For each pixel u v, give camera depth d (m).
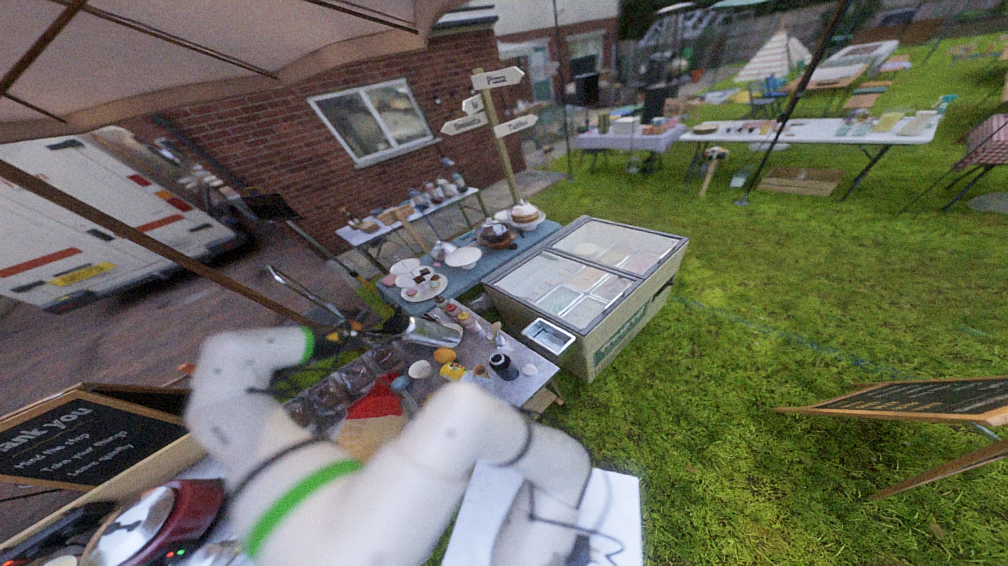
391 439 0.360
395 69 3.092
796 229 2.455
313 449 0.364
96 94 1.221
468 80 3.677
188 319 3.101
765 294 1.968
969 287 1.741
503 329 2.141
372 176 3.497
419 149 3.712
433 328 0.832
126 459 1.464
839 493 1.131
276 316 2.842
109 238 3.180
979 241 1.988
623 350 1.813
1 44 0.874
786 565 1.001
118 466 1.457
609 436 1.430
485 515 0.685
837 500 1.115
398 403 0.937
